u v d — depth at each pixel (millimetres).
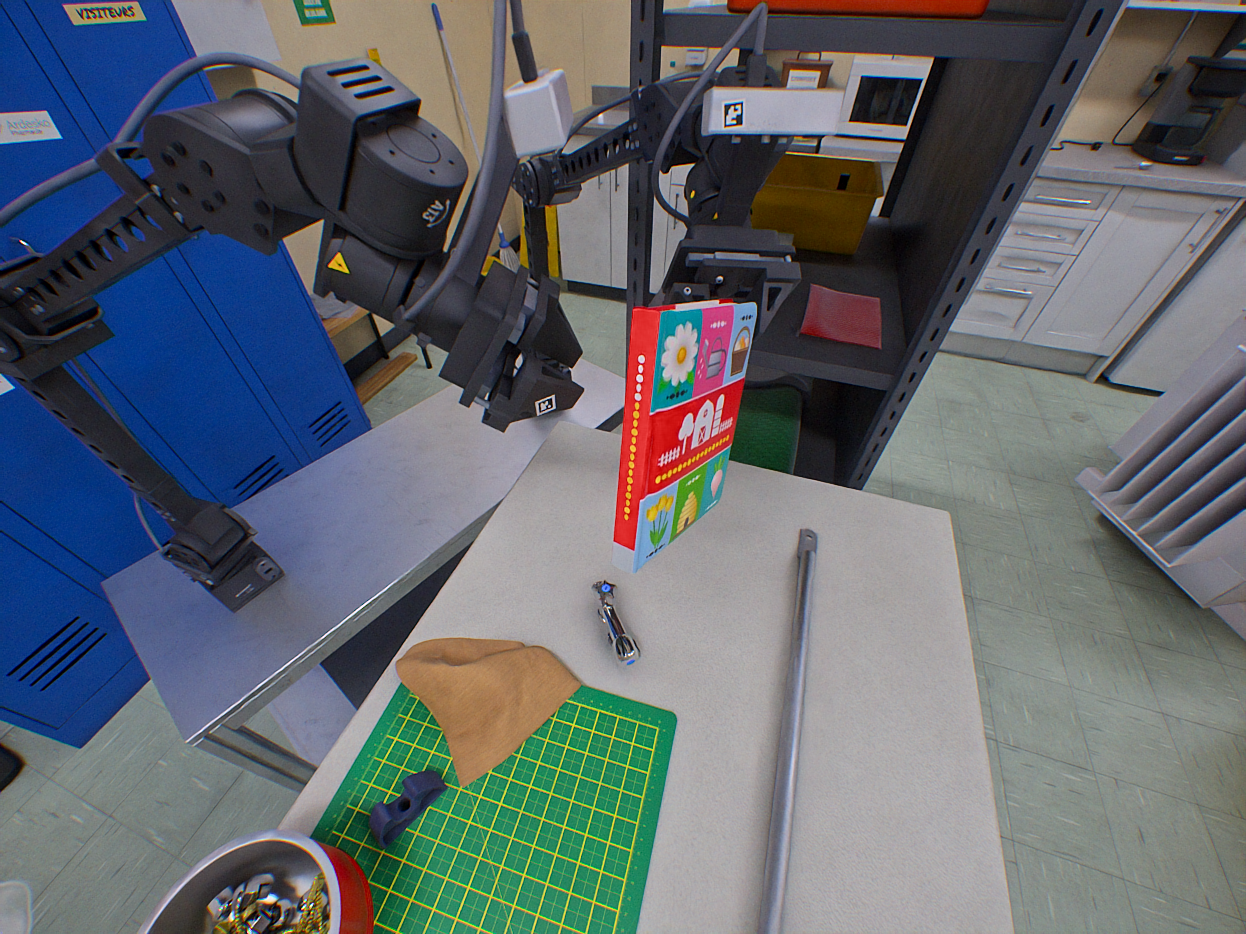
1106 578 1592
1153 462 1407
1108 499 1683
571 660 651
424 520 958
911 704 610
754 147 351
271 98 270
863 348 868
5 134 868
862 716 600
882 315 955
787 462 1112
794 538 794
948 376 2420
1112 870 1058
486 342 293
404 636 1190
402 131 240
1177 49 1933
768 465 1109
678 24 595
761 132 321
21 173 900
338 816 524
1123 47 1980
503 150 247
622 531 381
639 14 570
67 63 919
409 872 491
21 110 879
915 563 759
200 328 1266
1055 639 1444
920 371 749
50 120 917
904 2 532
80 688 1198
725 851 506
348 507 982
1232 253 1853
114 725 1272
